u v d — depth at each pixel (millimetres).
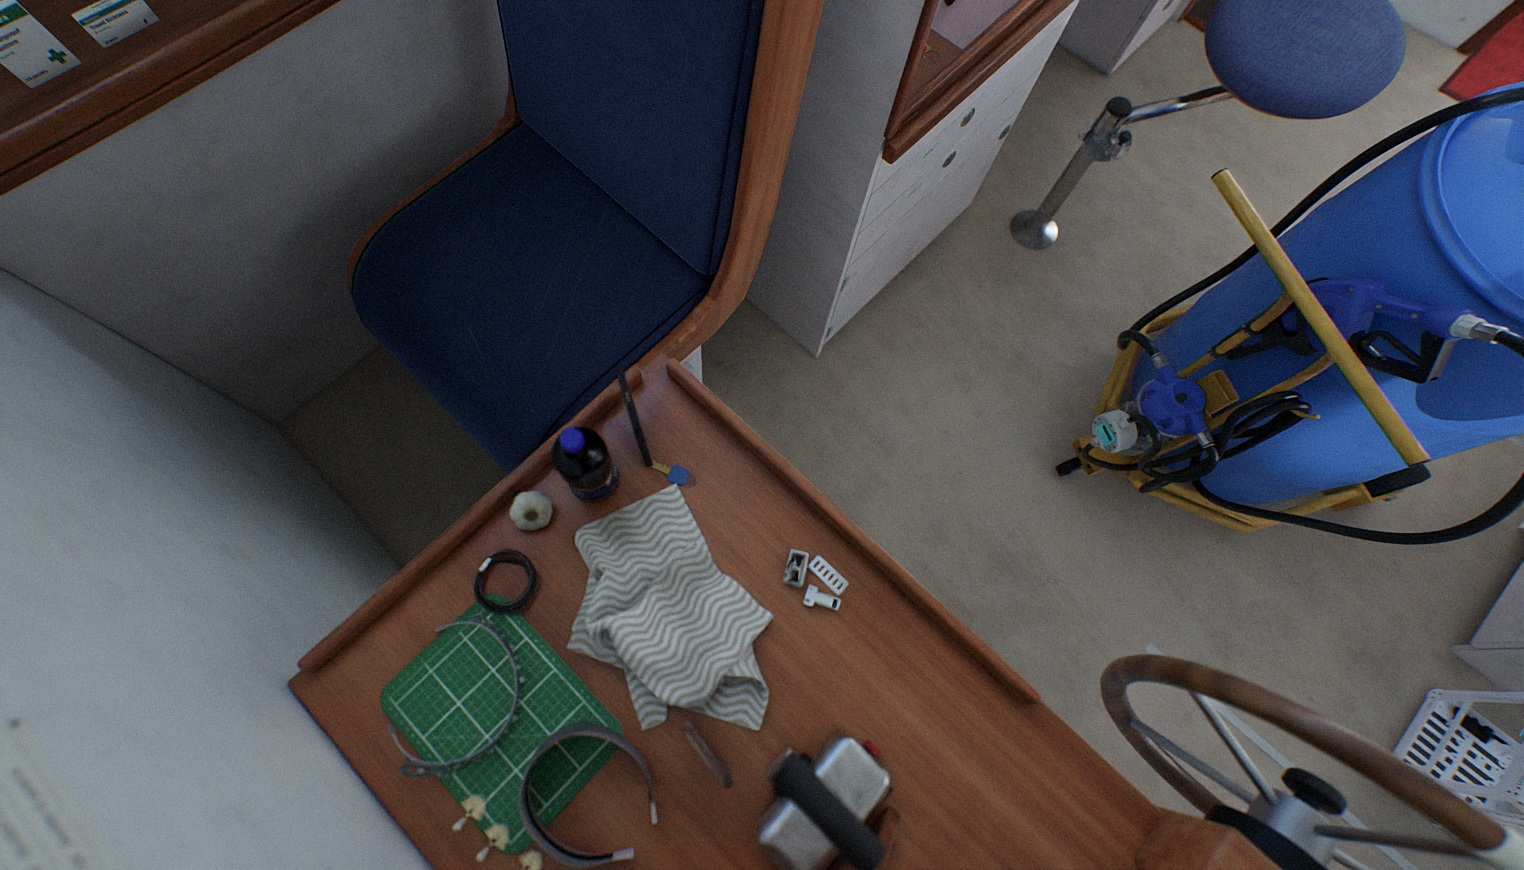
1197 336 1592
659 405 942
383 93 1456
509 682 822
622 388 803
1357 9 1618
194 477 1110
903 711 826
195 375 1593
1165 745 895
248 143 1328
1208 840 714
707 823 783
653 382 952
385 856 715
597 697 822
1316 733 642
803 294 1780
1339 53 1581
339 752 802
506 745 800
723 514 896
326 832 668
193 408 1401
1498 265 1069
